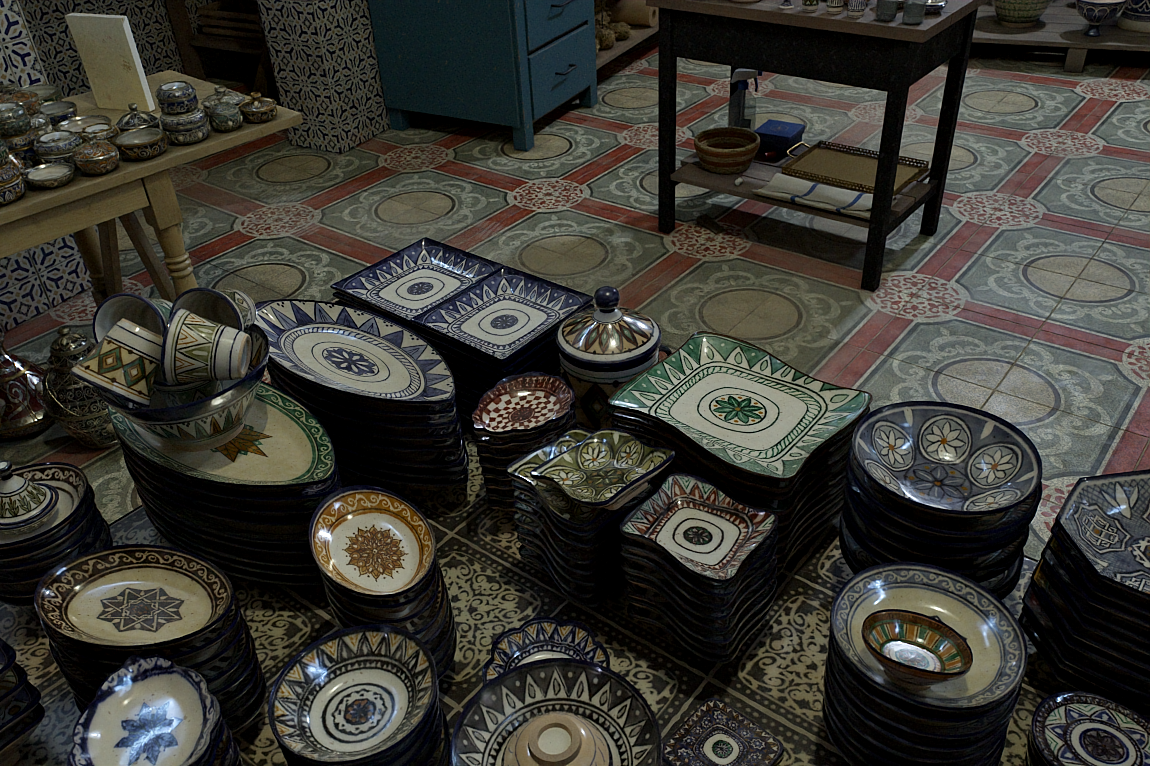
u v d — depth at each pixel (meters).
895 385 2.376
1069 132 3.635
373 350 1.059
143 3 4.356
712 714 0.798
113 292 2.547
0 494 0.877
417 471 1.031
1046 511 1.992
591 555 0.860
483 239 3.152
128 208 2.042
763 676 0.837
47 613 0.758
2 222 1.858
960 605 0.737
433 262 1.258
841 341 2.549
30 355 2.689
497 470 0.991
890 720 0.676
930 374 2.407
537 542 0.907
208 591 0.778
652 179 3.484
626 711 0.663
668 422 0.921
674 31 2.765
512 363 1.045
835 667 0.717
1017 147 3.547
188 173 3.737
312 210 3.403
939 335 2.550
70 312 2.880
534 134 3.913
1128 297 2.657
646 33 4.447
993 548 0.804
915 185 2.846
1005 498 0.805
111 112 2.308
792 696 0.819
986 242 2.960
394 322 1.067
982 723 0.680
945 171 2.903
